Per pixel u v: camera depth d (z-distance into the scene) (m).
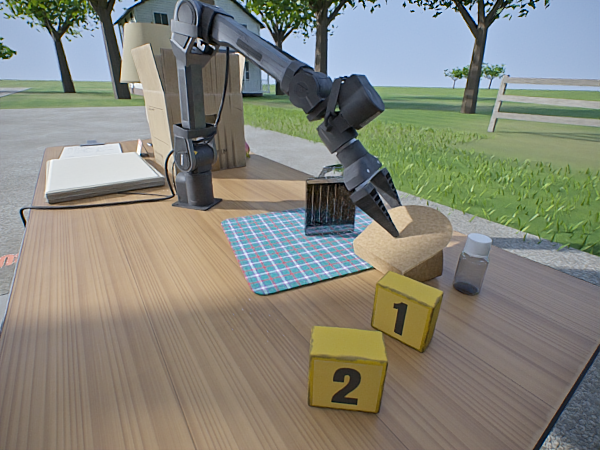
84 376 0.324
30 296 0.441
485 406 0.301
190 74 0.639
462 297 0.457
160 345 0.364
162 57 0.862
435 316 0.353
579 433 0.993
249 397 0.306
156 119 1.030
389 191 0.576
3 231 2.227
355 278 0.497
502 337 0.385
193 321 0.401
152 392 0.309
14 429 0.274
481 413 0.295
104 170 0.949
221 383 0.319
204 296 0.448
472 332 0.392
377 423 0.284
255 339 0.375
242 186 0.926
